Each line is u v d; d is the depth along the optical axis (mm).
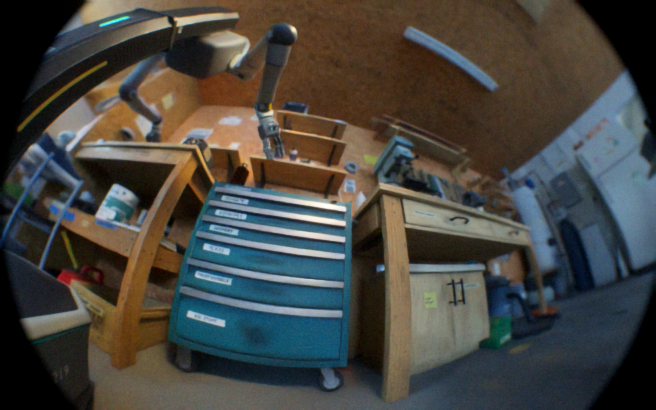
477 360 490
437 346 541
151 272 756
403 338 461
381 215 727
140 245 365
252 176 1312
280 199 709
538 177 1721
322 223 731
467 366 466
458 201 1813
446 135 1967
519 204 1817
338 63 1332
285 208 723
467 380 354
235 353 408
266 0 711
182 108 1315
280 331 489
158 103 957
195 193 737
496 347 533
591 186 812
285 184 1329
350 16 887
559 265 1041
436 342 550
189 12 195
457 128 1828
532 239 1533
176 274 816
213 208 637
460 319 624
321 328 525
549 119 1159
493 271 1468
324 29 1013
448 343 554
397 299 529
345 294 608
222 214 636
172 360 362
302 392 406
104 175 632
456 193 1881
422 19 802
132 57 132
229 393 306
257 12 805
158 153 536
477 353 569
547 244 1311
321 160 1552
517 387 186
